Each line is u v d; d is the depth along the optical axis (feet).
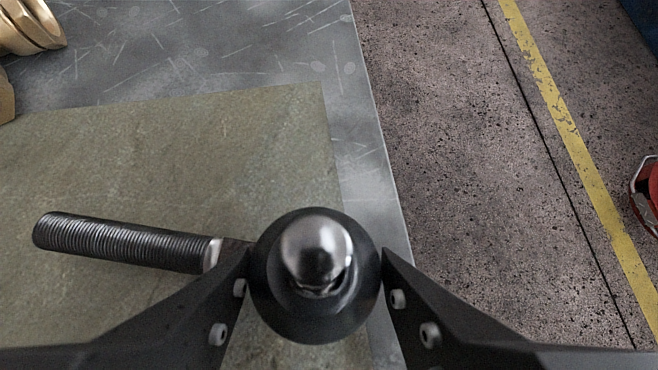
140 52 0.647
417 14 4.669
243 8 0.697
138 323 0.238
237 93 0.616
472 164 3.849
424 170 3.803
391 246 0.525
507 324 3.235
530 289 3.361
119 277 0.493
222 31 0.673
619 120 4.130
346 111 0.613
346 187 0.559
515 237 3.551
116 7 0.687
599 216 3.665
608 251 3.527
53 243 0.431
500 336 0.230
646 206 3.432
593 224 3.630
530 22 4.679
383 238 0.529
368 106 0.618
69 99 0.604
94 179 0.547
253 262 0.381
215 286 0.295
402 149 3.892
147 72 0.631
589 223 3.632
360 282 0.324
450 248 3.487
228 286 0.325
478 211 3.644
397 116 4.053
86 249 0.429
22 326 0.465
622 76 4.382
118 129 0.581
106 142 0.572
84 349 0.167
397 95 4.164
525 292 3.349
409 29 4.564
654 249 3.550
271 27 0.680
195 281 0.304
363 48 4.419
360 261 0.332
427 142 3.935
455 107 4.126
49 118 0.585
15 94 0.605
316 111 0.607
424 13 4.680
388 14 4.652
